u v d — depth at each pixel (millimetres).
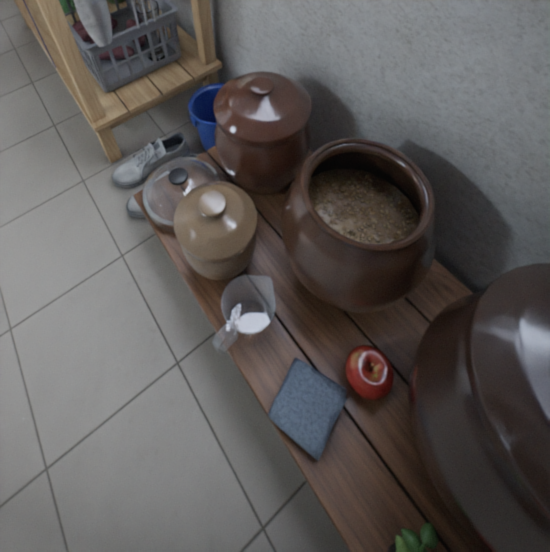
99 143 1374
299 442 637
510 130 596
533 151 581
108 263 1066
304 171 675
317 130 1050
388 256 589
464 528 476
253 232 739
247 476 747
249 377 725
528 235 652
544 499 342
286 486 733
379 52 745
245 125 803
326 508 599
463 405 435
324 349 746
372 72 784
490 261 747
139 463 774
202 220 729
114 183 1229
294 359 734
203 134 1231
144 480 756
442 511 587
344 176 789
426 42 650
